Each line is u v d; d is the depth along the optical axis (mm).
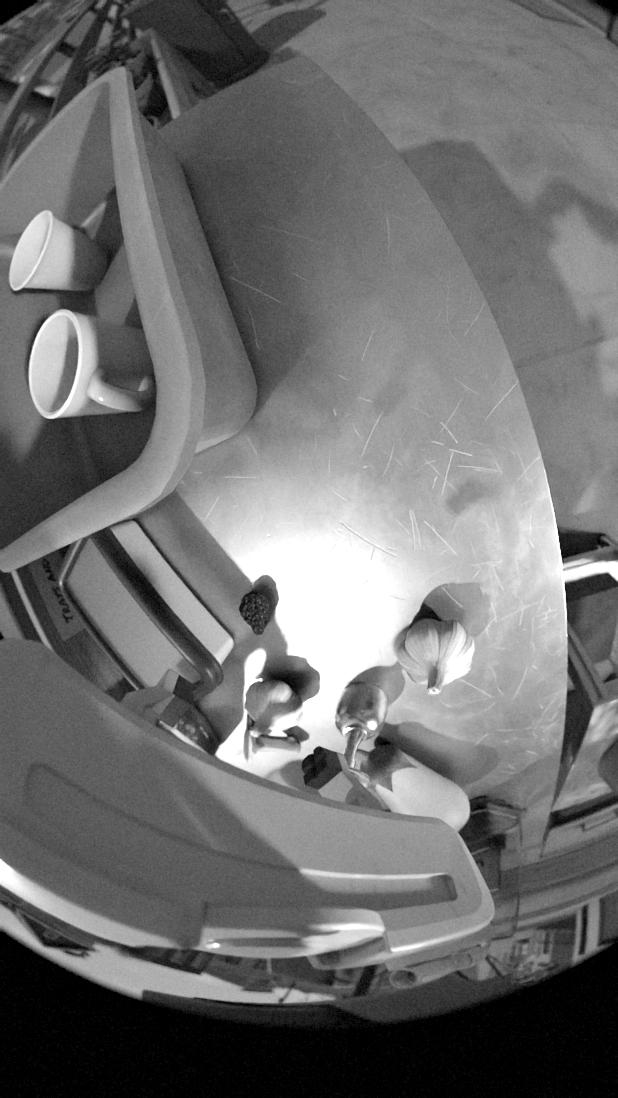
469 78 654
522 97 614
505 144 733
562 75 455
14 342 254
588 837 413
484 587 234
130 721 74
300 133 204
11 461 239
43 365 215
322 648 280
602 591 722
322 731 301
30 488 253
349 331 230
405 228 204
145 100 459
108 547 252
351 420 241
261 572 283
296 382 247
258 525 275
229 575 293
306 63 178
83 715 63
